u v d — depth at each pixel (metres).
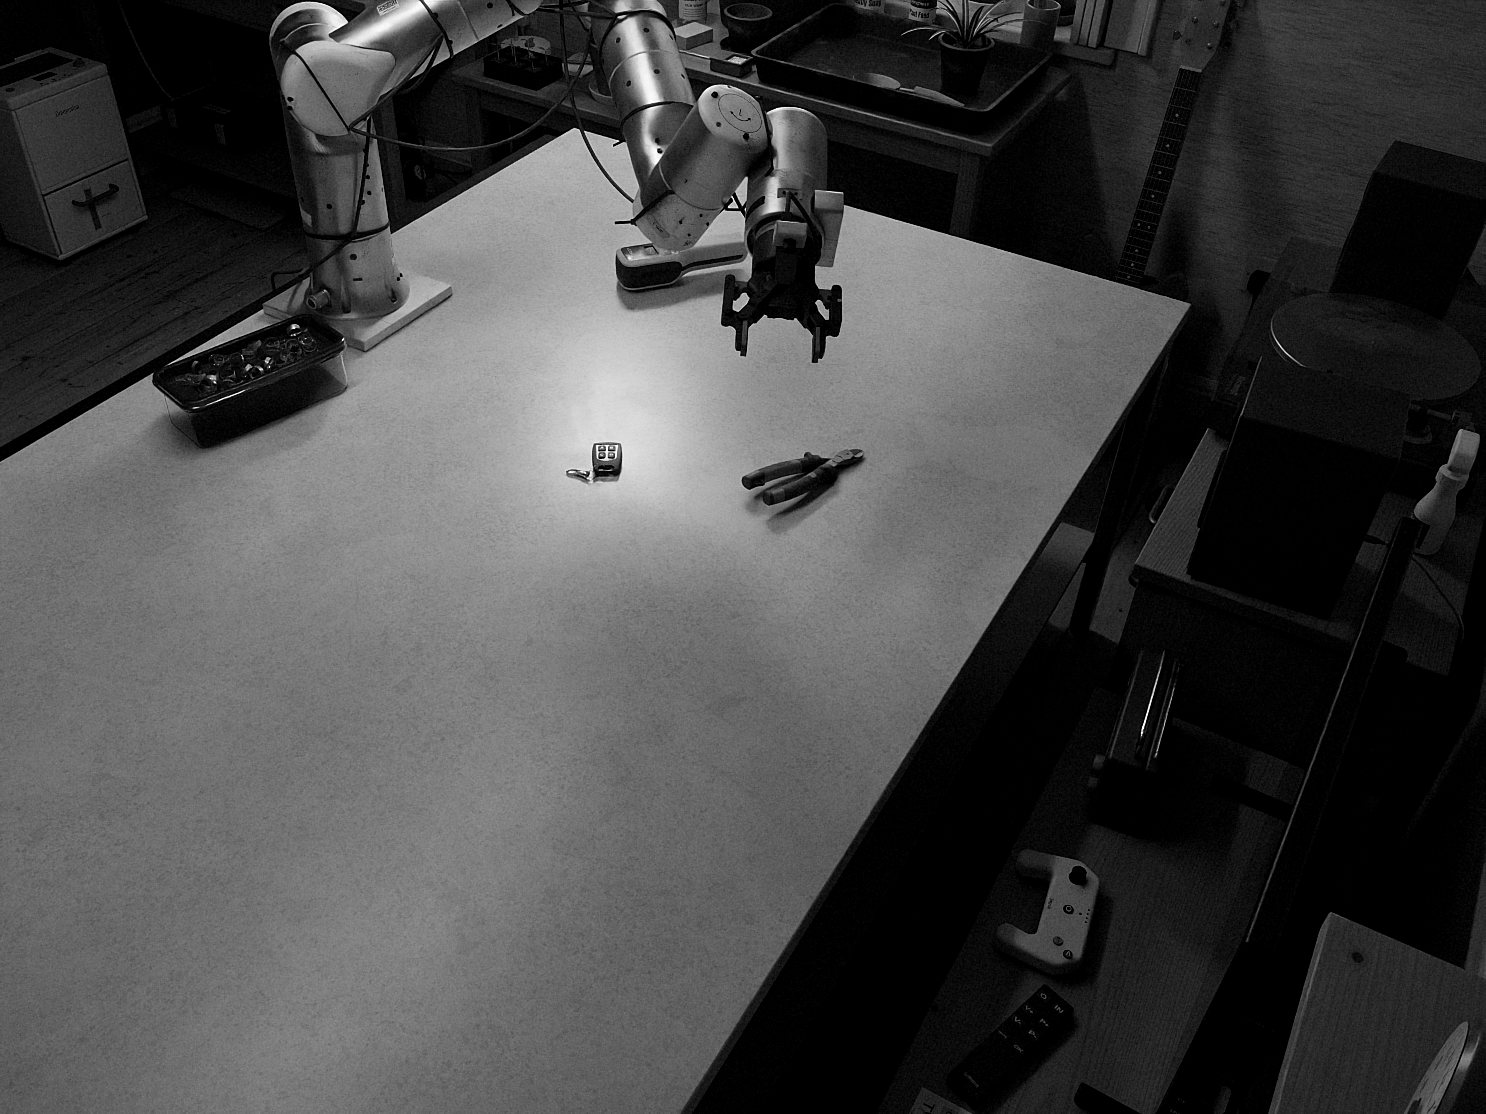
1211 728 1.822
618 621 1.575
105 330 3.372
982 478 1.816
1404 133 2.596
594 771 1.402
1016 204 2.982
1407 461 1.818
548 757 1.414
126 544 1.644
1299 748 1.510
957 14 2.895
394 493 1.741
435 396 1.912
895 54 2.826
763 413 1.913
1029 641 2.313
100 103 3.499
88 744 1.402
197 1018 1.173
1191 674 1.787
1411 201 2.065
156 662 1.495
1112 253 3.035
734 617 1.588
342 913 1.259
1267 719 1.766
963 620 1.600
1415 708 1.643
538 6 1.814
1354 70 2.578
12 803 1.340
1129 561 2.847
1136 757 1.603
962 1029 1.455
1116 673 1.852
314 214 1.937
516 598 1.598
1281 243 2.832
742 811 1.370
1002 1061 1.408
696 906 1.281
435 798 1.366
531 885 1.291
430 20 1.756
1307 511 1.575
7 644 1.507
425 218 2.322
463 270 2.190
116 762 1.385
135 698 1.453
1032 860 1.593
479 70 3.304
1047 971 1.501
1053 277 2.252
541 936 1.249
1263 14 2.603
